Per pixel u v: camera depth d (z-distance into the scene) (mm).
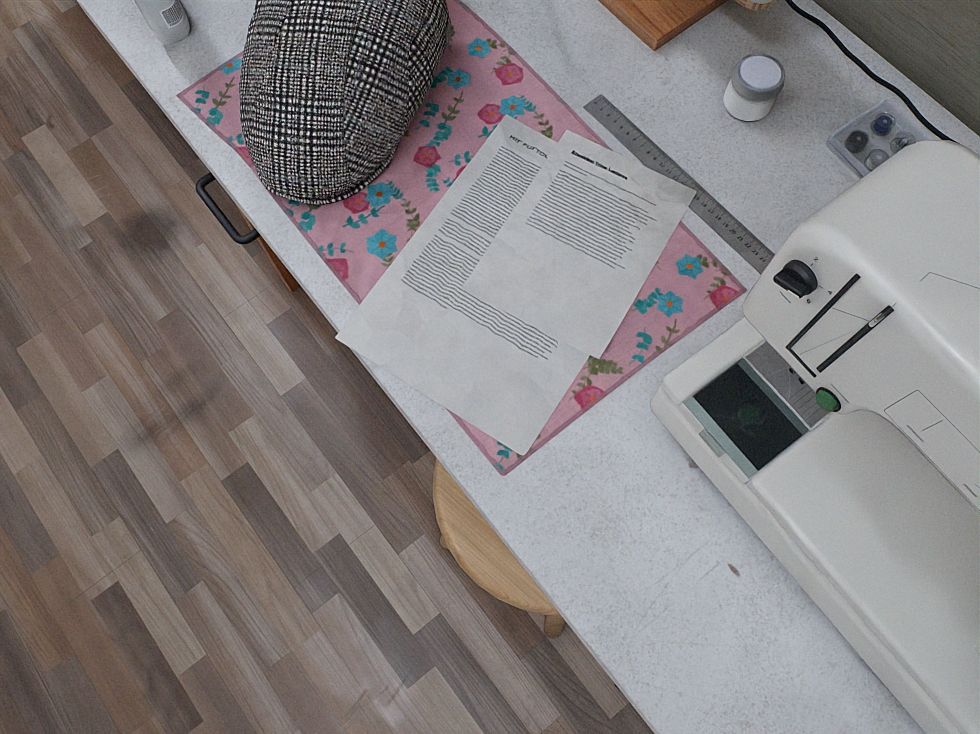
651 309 720
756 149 780
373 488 1423
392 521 1401
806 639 621
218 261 1587
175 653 1329
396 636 1334
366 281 734
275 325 1537
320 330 1532
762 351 615
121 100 1729
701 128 789
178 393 1491
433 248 744
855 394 470
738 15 839
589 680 1306
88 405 1485
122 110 1719
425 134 790
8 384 1501
